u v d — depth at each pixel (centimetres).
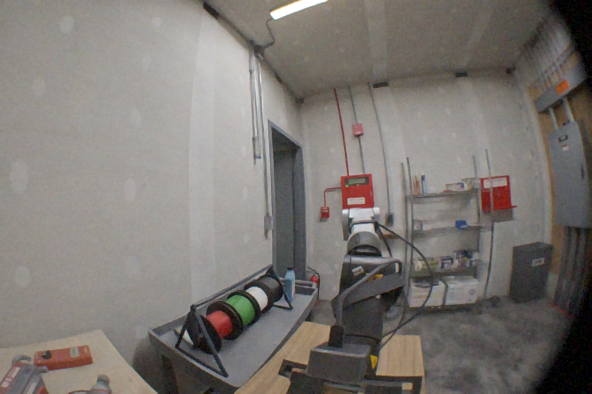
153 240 77.3
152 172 80.3
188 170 97.2
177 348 56.5
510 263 85.9
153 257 76.1
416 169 171.5
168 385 56.0
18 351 22.5
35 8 32.9
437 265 150.0
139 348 61.0
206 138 109.7
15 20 28.3
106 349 38.8
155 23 80.9
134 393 25.8
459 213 141.3
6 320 25.9
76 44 50.5
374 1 97.4
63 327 40.6
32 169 41.8
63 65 47.9
